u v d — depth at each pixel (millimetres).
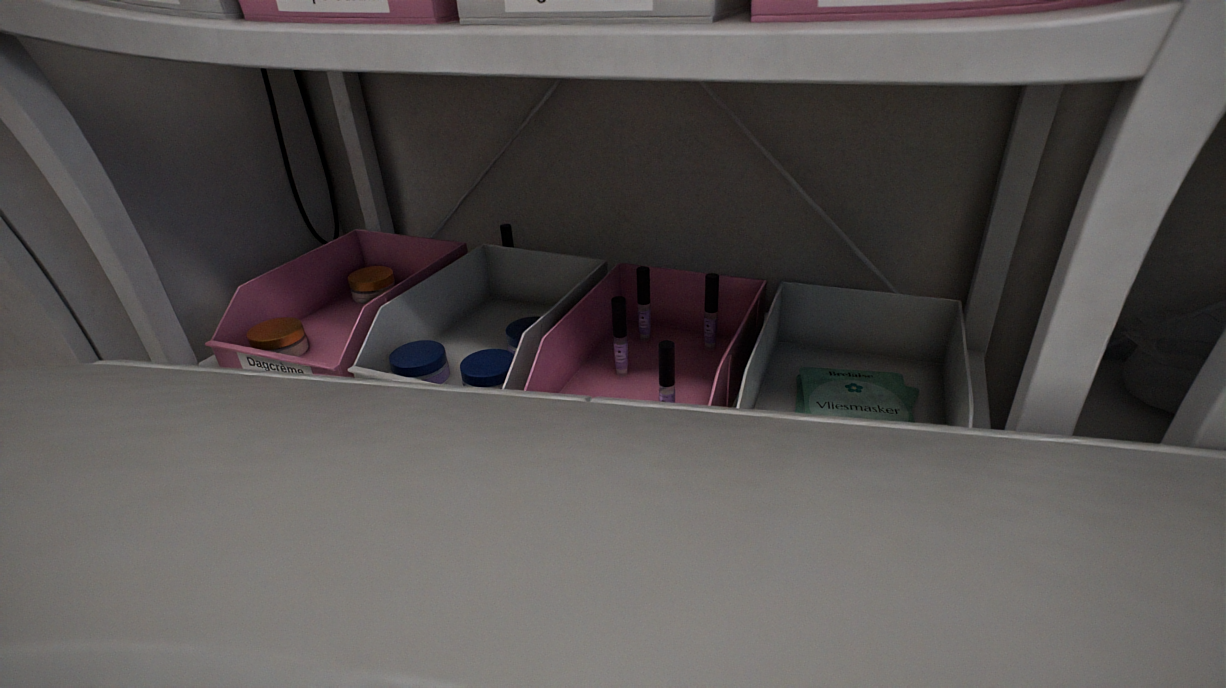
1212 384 393
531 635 128
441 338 862
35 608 136
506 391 462
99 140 789
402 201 1065
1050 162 712
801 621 140
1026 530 214
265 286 862
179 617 130
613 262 972
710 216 881
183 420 314
